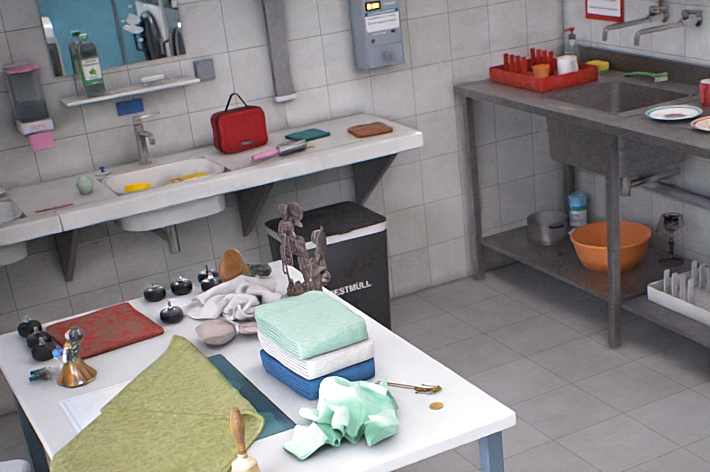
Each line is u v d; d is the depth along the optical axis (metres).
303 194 4.625
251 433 2.134
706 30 4.224
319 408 2.101
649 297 4.233
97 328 2.675
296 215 2.722
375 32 4.413
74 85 4.025
